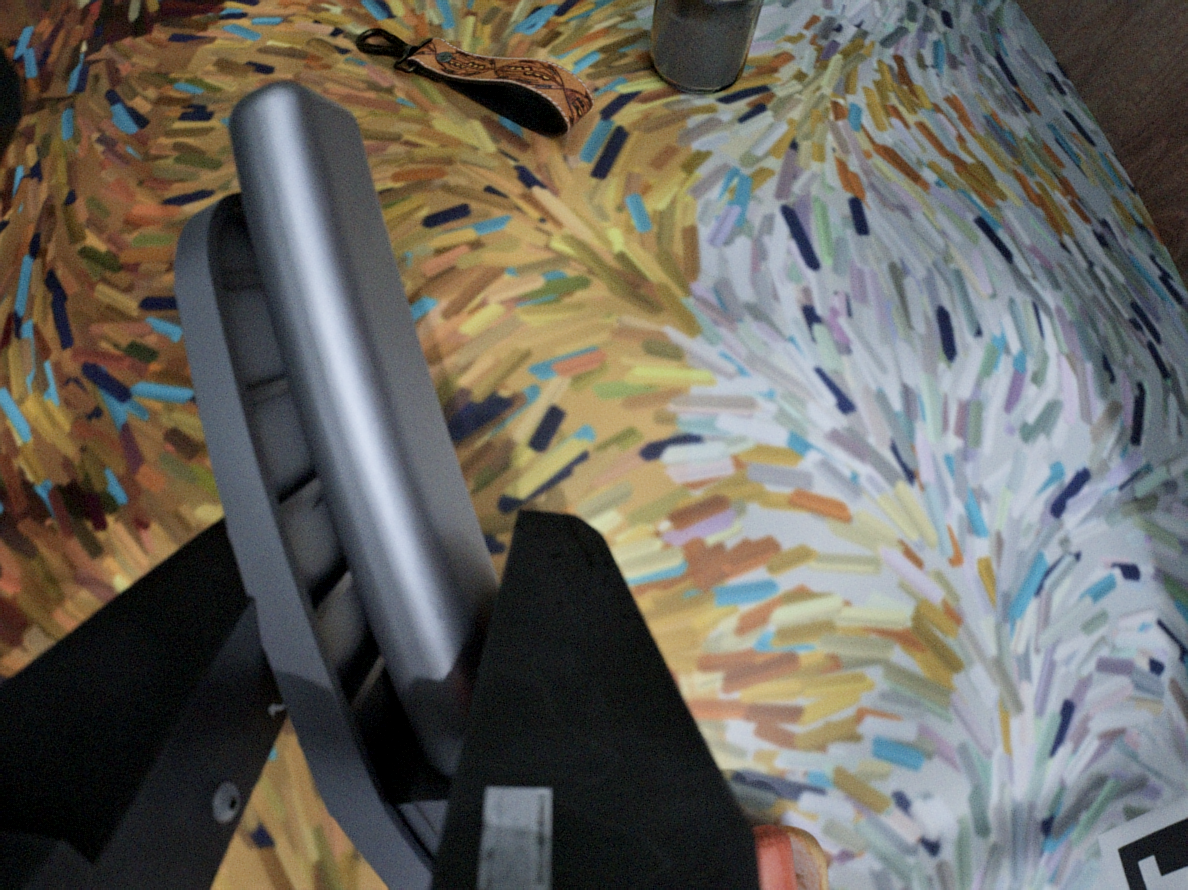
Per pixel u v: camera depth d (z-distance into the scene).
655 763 0.070
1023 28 0.415
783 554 0.271
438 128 0.339
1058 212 0.348
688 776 0.068
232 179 0.324
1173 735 0.246
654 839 0.062
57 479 0.263
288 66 0.355
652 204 0.327
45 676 0.070
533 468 0.278
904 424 0.293
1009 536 0.277
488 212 0.321
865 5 0.402
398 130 0.338
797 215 0.330
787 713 0.249
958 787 0.239
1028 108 0.380
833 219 0.331
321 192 0.080
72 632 0.078
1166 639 0.262
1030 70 0.396
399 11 0.374
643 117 0.348
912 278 0.321
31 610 0.242
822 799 0.237
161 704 0.070
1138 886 0.223
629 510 0.274
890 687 0.253
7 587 0.244
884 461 0.287
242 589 0.090
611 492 0.276
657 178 0.333
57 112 0.342
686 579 0.266
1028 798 0.237
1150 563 0.275
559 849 0.060
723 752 0.243
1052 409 0.301
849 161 0.346
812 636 0.260
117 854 0.054
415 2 0.378
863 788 0.239
